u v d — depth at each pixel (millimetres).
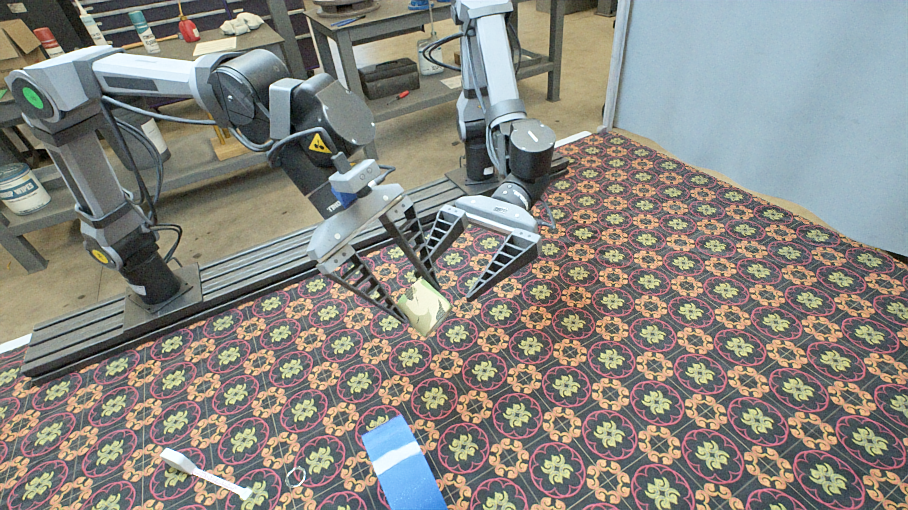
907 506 480
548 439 573
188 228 2622
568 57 4409
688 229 872
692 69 978
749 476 517
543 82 3939
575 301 753
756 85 875
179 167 2628
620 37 1066
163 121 4059
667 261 808
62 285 2309
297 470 572
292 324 772
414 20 2696
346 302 802
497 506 517
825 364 619
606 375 638
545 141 559
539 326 718
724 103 938
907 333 646
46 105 484
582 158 1126
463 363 676
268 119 410
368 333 740
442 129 3369
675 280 770
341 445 593
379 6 2840
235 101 407
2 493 584
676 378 624
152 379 707
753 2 819
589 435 572
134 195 2462
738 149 954
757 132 896
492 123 665
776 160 887
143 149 2585
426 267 534
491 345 698
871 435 540
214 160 2658
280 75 425
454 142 3130
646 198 966
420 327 501
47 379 718
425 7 2662
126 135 2502
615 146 1158
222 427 630
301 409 641
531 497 521
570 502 514
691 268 788
